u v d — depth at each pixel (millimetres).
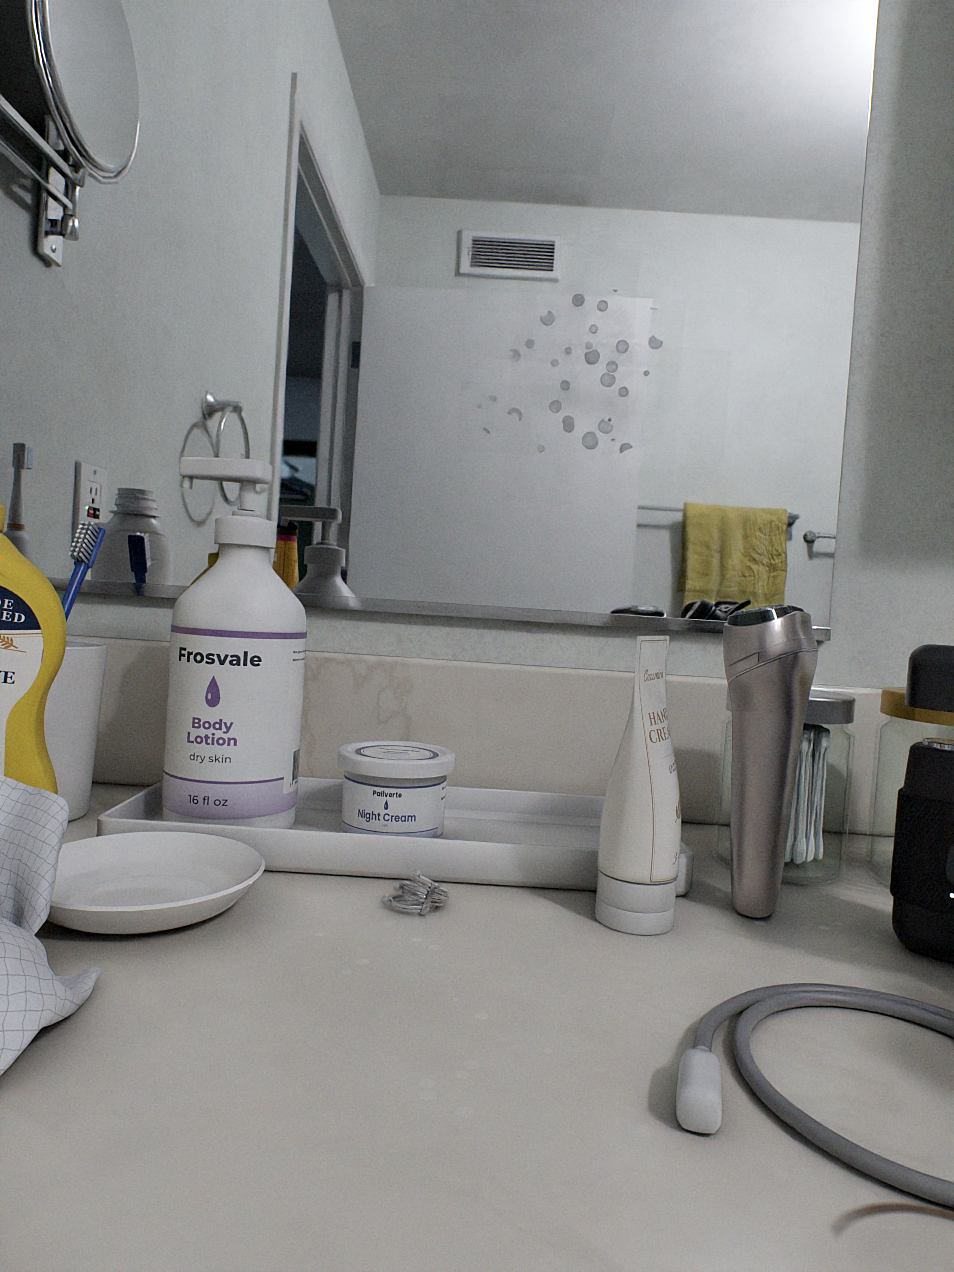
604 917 363
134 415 563
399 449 561
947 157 556
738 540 561
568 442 560
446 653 571
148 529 565
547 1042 262
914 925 348
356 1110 221
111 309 561
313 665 552
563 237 555
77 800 468
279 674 436
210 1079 231
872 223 558
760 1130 224
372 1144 208
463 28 552
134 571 566
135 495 565
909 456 563
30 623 369
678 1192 198
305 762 554
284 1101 223
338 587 565
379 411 561
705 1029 260
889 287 560
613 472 560
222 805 424
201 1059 240
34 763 374
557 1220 186
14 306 561
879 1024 289
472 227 556
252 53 554
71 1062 235
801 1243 184
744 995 292
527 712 551
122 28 554
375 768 429
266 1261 169
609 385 557
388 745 482
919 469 563
